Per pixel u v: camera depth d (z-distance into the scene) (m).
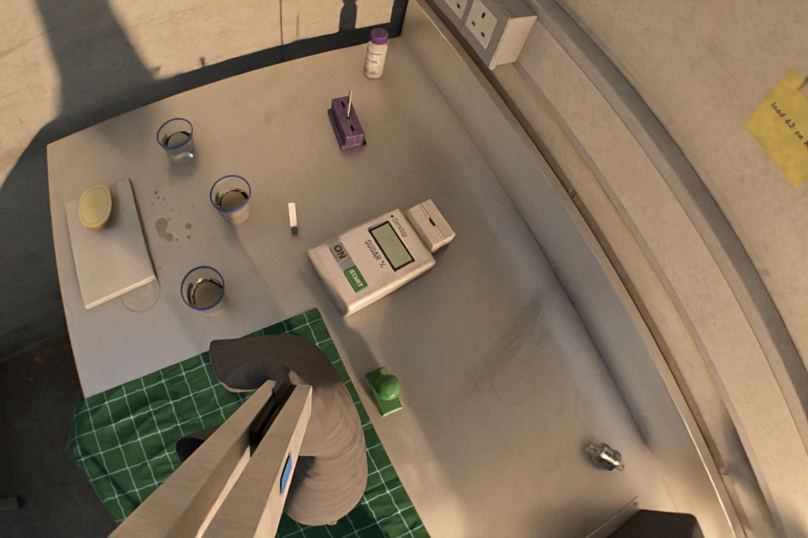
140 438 0.461
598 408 0.578
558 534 0.499
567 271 0.622
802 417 0.319
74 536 1.015
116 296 0.525
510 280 0.635
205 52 0.692
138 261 0.538
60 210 0.553
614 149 0.460
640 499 0.531
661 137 0.416
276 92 0.700
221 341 0.368
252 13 0.669
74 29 0.509
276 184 0.632
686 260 0.418
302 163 0.653
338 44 0.832
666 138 0.418
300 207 0.624
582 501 0.521
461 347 0.583
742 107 0.332
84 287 0.508
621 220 0.535
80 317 0.502
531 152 0.607
